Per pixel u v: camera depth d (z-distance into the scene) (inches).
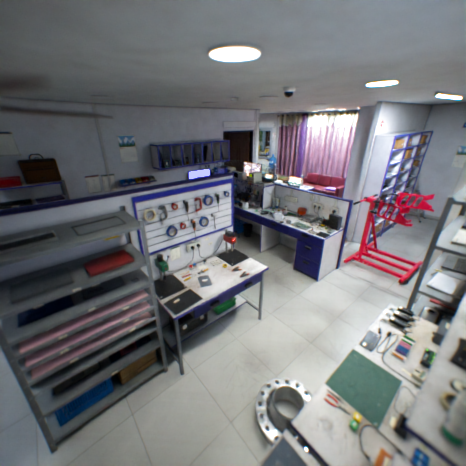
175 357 95.83
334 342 108.59
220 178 106.26
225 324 118.68
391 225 222.00
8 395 90.64
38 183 135.36
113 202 80.10
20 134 132.61
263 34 33.59
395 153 183.83
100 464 72.20
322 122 295.23
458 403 32.01
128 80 69.37
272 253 182.12
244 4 25.28
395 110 174.86
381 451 46.11
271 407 78.94
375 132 165.08
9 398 89.70
